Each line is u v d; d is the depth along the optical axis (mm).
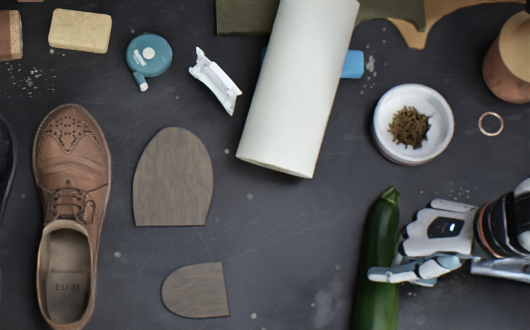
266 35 1500
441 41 1480
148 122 1469
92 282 1335
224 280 1386
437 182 1417
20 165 1461
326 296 1378
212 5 1519
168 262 1405
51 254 1392
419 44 1476
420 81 1464
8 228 1434
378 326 1309
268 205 1422
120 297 1394
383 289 1330
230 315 1378
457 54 1473
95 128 1439
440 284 1372
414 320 1360
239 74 1484
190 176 1436
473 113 1444
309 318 1370
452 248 1211
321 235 1404
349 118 1453
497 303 1359
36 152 1441
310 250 1399
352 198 1417
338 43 1380
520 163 1417
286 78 1369
